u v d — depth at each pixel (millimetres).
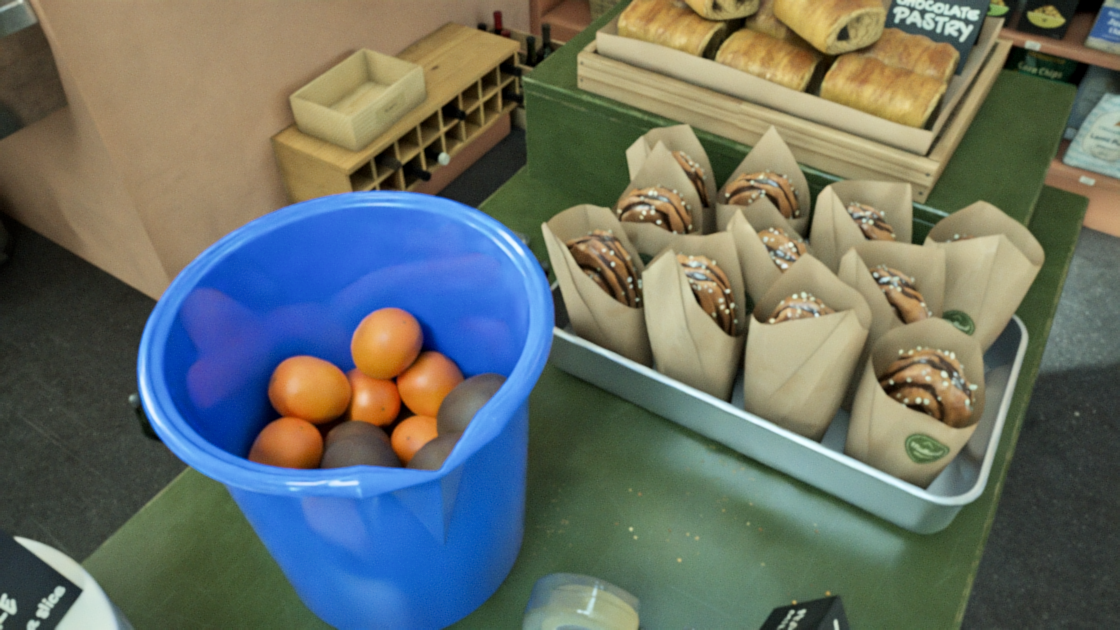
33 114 1740
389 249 673
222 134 2086
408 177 2417
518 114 2788
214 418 611
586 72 956
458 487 537
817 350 676
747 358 741
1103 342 2097
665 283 724
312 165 2188
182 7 1858
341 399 680
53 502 1814
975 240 711
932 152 799
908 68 856
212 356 613
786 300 704
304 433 646
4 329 2188
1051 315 913
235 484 469
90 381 2057
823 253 809
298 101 2156
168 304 566
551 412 829
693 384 790
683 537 729
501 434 546
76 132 1870
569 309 821
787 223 813
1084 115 2393
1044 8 2175
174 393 534
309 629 676
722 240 736
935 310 746
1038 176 843
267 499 511
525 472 658
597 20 1097
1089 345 2090
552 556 718
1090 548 1699
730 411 743
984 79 892
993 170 851
